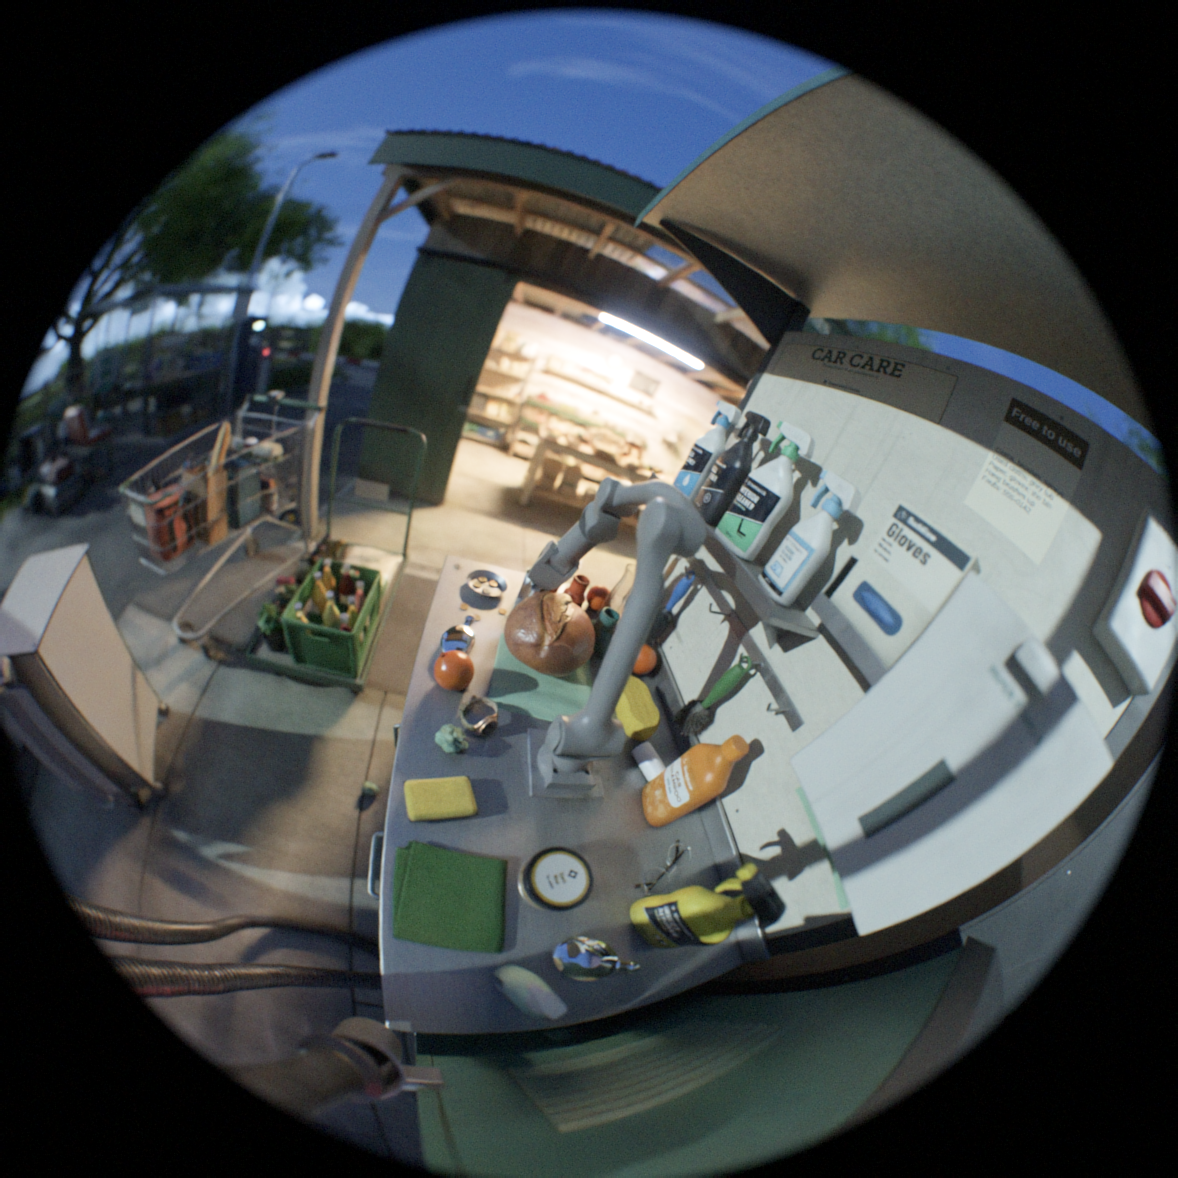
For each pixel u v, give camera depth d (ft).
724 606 2.355
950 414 0.863
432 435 8.369
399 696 4.720
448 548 8.235
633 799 1.925
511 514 11.155
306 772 3.130
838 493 1.329
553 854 1.341
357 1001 1.232
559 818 1.665
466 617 2.524
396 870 1.082
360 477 8.603
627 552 12.426
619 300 6.907
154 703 1.937
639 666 2.757
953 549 0.785
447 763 1.668
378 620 4.680
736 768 1.883
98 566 2.060
